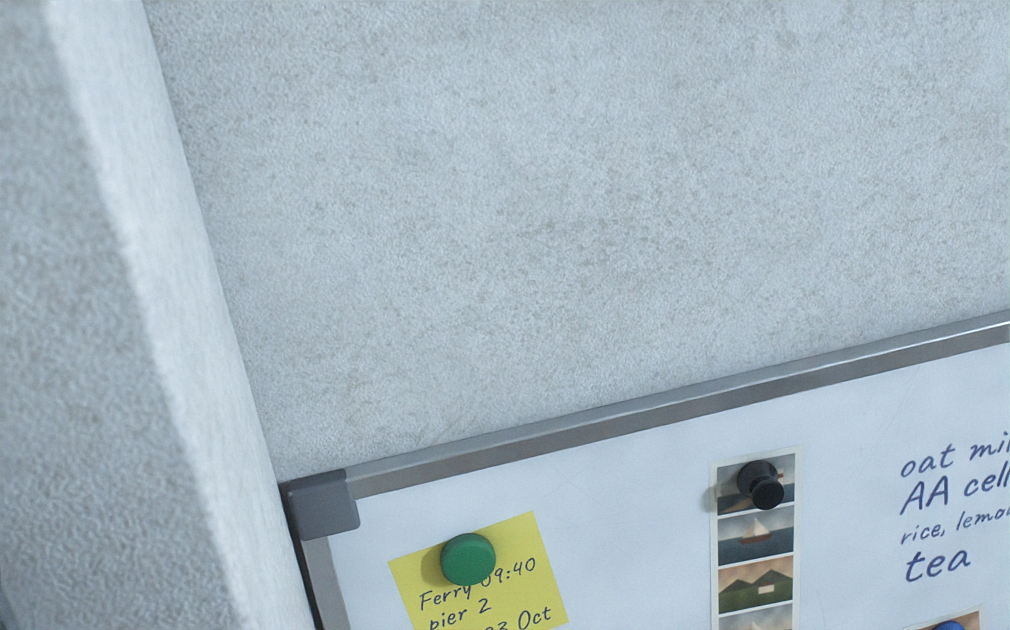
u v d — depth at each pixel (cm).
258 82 58.3
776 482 72.3
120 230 35.2
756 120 64.6
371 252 63.7
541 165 63.3
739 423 72.4
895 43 64.1
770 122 64.8
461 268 65.2
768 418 72.7
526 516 72.1
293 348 65.5
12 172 33.7
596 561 74.3
